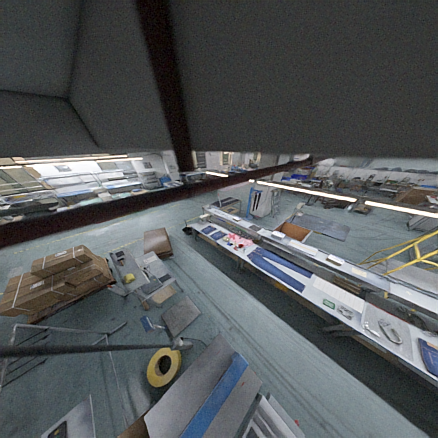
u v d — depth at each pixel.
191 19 0.204
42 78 0.744
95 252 3.593
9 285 2.185
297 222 4.748
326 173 8.912
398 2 0.105
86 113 0.938
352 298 1.835
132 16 0.269
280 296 2.519
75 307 2.382
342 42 0.130
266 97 0.195
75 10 0.370
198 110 0.288
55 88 0.878
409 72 0.117
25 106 0.974
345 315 1.655
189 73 0.255
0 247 0.227
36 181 5.439
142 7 0.201
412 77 0.117
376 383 1.602
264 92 0.193
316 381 1.619
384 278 1.689
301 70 0.158
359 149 0.161
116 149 1.433
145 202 0.350
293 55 0.156
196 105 0.284
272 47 0.163
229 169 12.595
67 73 0.695
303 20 0.138
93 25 0.366
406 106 0.126
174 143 0.342
